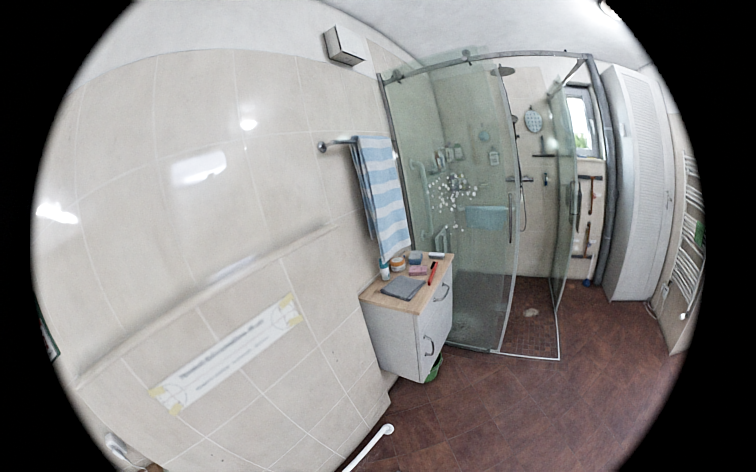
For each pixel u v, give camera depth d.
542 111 1.196
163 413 0.201
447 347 1.445
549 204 1.522
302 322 0.585
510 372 1.032
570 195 0.982
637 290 0.715
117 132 0.166
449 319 1.172
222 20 0.265
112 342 0.171
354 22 0.743
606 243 1.113
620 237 0.903
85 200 0.125
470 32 0.870
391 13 0.717
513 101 1.331
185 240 0.370
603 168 0.981
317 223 0.709
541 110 1.198
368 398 0.893
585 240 1.352
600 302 1.081
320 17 0.564
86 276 0.133
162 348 0.257
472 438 0.716
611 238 1.059
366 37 0.839
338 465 0.703
